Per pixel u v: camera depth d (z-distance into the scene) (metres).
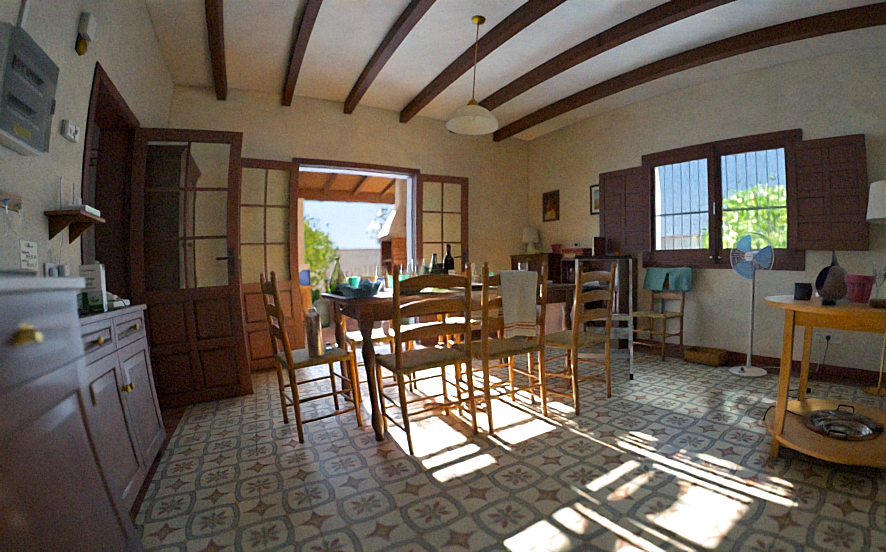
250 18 1.641
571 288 2.625
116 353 0.842
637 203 3.982
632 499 1.337
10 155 0.429
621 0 2.135
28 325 0.308
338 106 3.270
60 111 0.632
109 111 1.102
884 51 2.143
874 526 0.993
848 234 2.566
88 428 0.478
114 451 0.704
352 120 3.416
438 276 1.656
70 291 0.460
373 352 1.697
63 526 0.303
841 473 1.364
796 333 3.043
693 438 1.849
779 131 2.892
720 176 3.349
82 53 0.655
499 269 5.127
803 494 1.260
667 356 3.698
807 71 2.628
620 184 4.092
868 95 2.327
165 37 1.431
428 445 1.748
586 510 1.271
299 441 1.611
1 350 0.238
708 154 3.399
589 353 2.937
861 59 2.290
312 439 1.677
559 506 1.295
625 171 4.024
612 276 2.391
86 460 0.439
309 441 1.651
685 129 3.551
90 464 0.451
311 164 3.173
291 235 3.073
